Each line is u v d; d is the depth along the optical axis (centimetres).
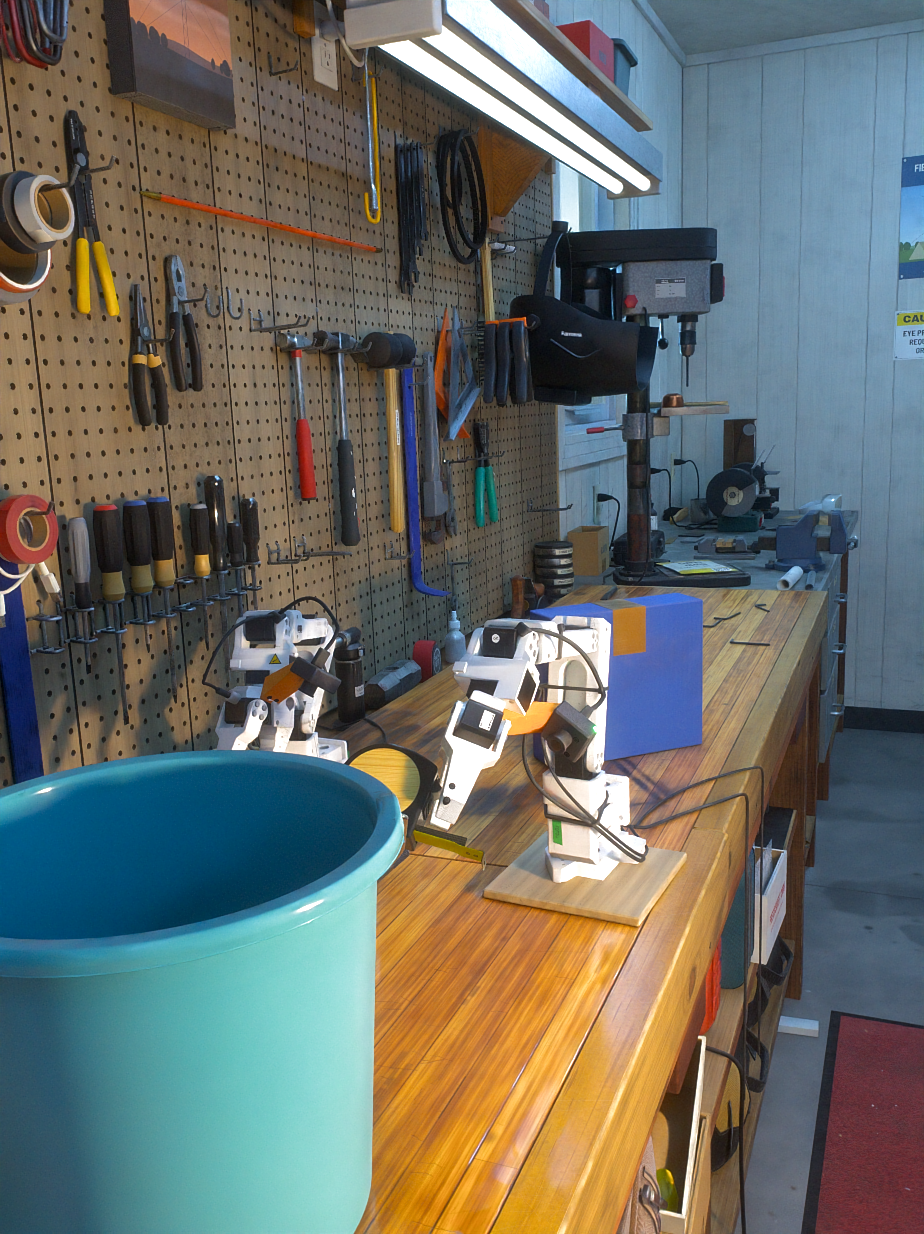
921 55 393.4
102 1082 51.2
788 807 244.3
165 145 134.7
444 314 211.8
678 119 421.9
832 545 291.4
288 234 161.5
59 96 118.0
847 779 391.9
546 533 281.4
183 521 140.9
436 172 209.4
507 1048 80.6
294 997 54.4
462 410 214.0
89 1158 52.3
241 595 147.9
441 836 80.7
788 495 440.7
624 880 105.4
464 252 223.7
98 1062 50.9
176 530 139.6
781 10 375.6
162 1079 51.6
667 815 123.6
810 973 263.8
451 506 218.7
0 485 112.5
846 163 409.2
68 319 120.5
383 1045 81.6
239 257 150.1
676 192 423.7
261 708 106.0
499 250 234.0
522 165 228.2
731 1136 173.1
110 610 128.7
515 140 227.7
